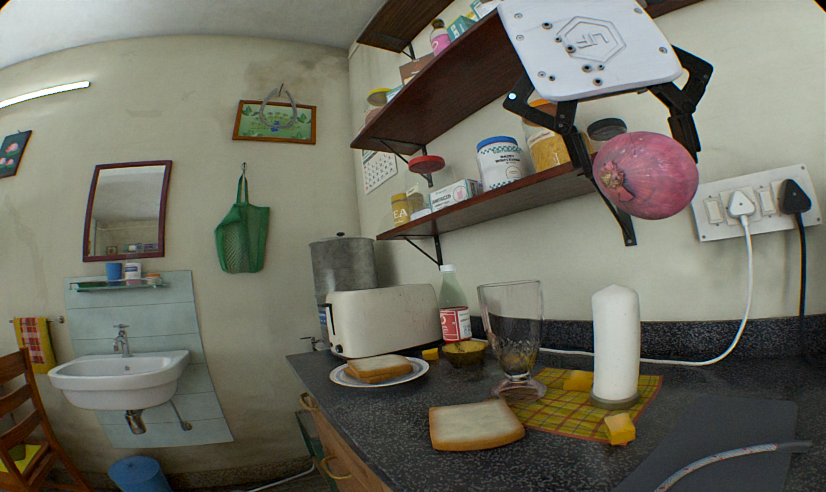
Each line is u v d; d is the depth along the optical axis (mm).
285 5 941
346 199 1359
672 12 196
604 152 150
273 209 1176
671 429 169
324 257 990
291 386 1100
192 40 943
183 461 759
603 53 110
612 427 190
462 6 619
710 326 292
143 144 873
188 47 938
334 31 1266
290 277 1180
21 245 523
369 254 1051
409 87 553
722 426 131
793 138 141
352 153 1405
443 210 593
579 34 108
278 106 1210
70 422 512
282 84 1157
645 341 385
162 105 907
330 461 639
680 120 117
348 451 453
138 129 853
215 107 1052
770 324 206
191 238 985
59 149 619
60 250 653
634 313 251
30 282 546
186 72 955
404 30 807
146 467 560
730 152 244
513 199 497
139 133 858
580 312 512
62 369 457
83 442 512
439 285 894
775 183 177
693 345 312
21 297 505
